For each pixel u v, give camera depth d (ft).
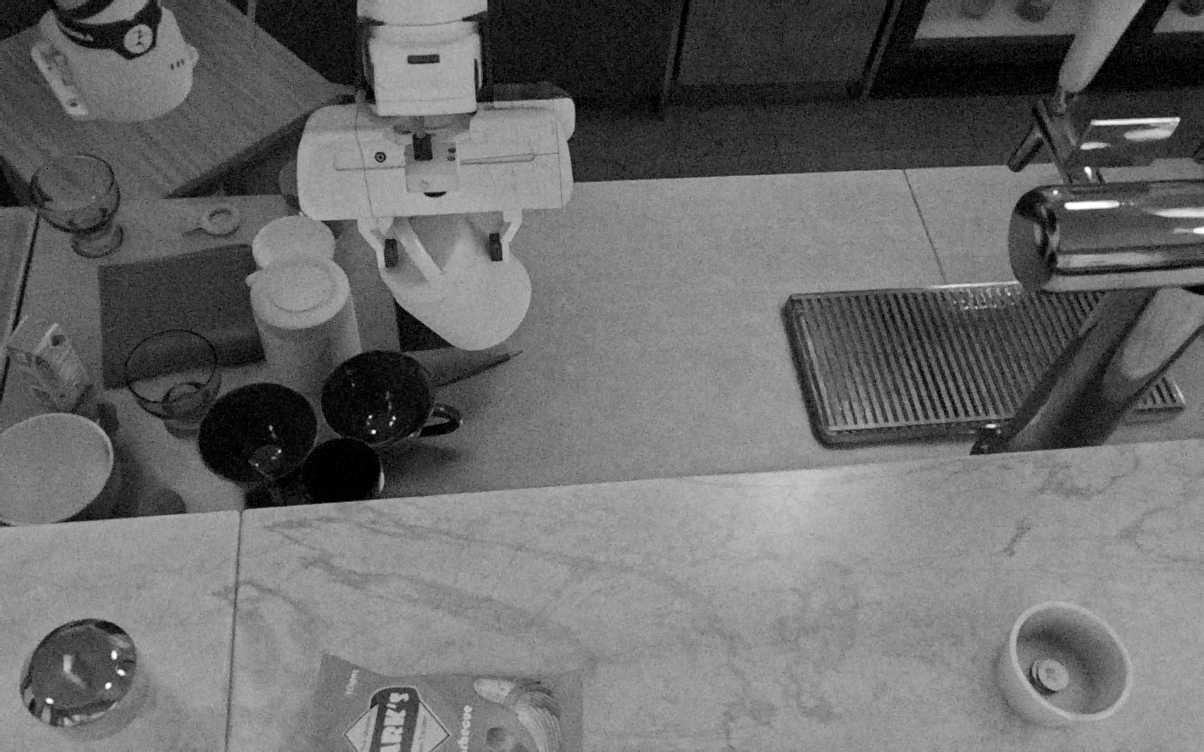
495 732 2.301
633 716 2.495
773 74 8.535
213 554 2.647
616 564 2.702
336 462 3.226
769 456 3.669
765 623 2.641
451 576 2.655
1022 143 2.966
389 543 2.693
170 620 2.549
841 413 3.769
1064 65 2.724
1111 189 2.559
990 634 2.664
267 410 3.455
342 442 3.172
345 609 2.591
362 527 2.712
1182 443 3.015
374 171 2.595
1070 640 2.626
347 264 4.007
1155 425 3.844
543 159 2.626
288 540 2.680
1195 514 2.891
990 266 4.210
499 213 4.194
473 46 2.379
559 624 2.606
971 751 2.502
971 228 4.315
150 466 3.496
